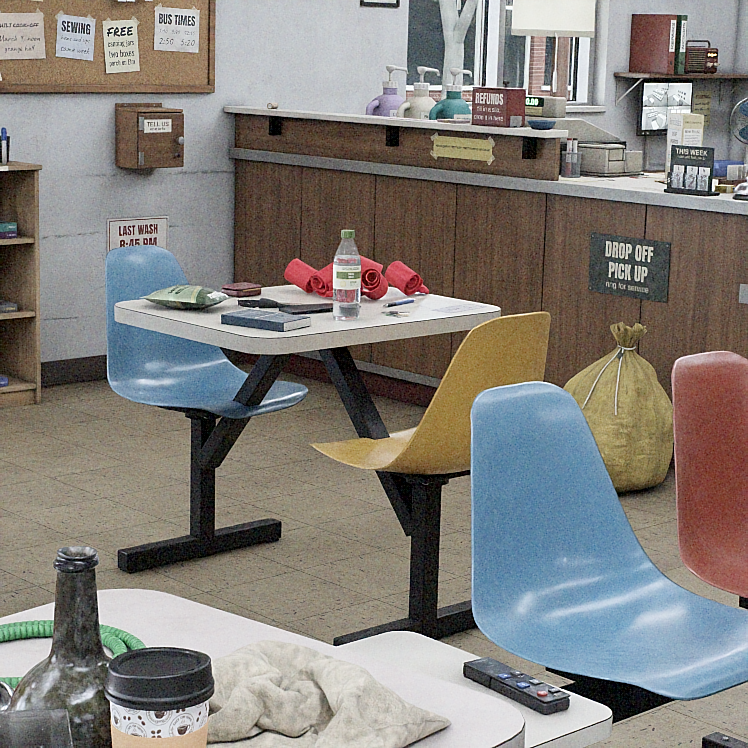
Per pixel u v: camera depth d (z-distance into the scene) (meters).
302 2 7.439
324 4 7.523
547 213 6.054
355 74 7.706
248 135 7.233
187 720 1.374
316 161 6.886
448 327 4.159
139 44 6.896
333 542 4.859
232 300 4.318
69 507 5.142
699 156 5.591
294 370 7.233
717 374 3.317
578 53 8.902
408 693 1.759
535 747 2.355
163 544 4.604
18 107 6.590
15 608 4.236
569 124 6.323
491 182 6.195
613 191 5.787
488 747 1.631
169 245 7.167
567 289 6.024
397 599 4.381
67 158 6.771
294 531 4.957
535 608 2.899
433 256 6.497
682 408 3.213
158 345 4.752
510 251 6.204
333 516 5.122
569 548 2.997
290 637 1.913
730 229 5.493
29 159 6.657
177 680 1.360
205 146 7.211
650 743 3.524
